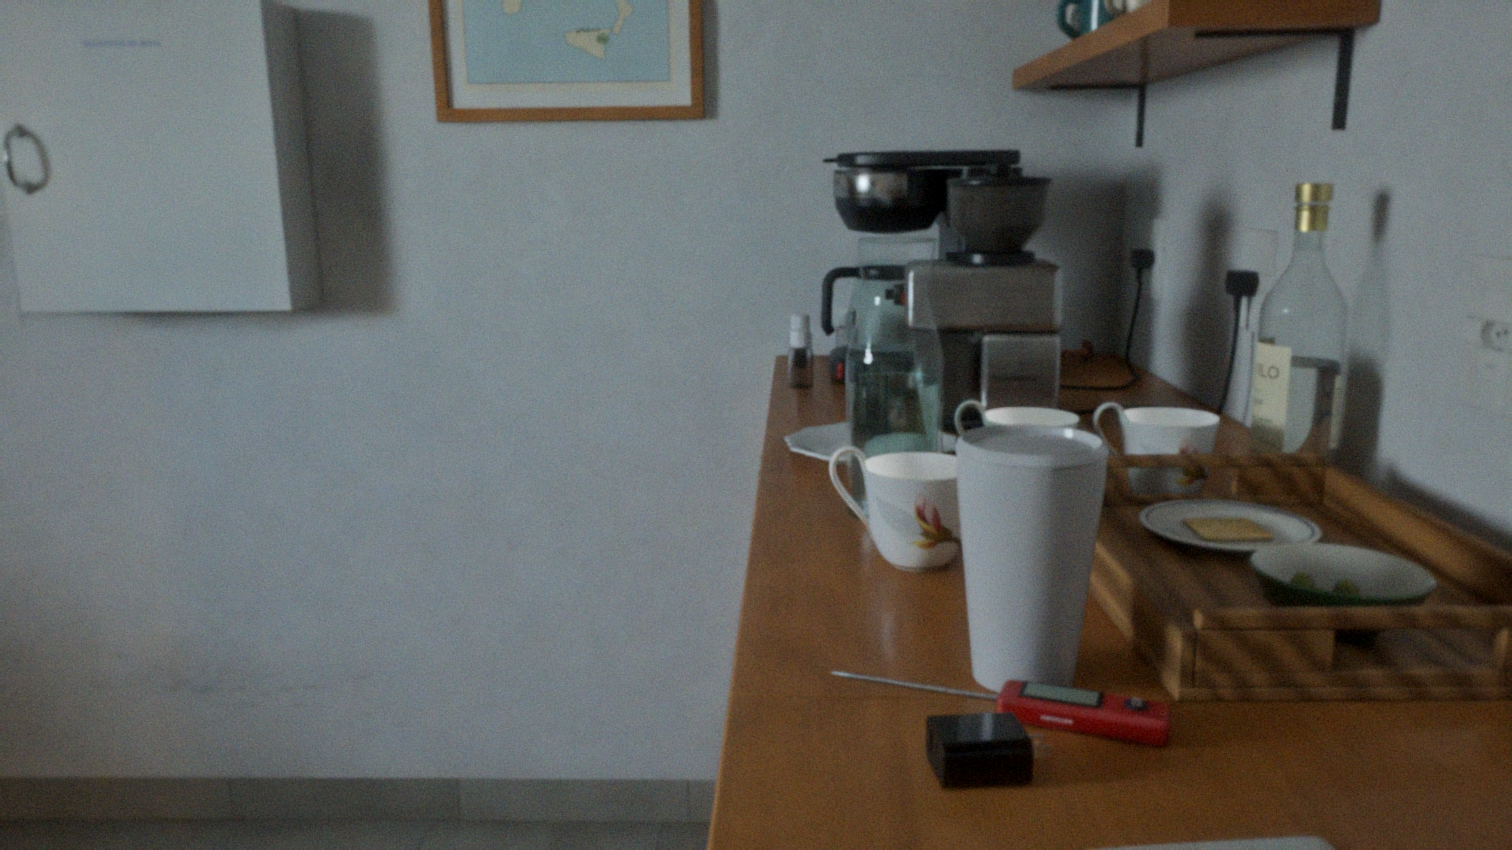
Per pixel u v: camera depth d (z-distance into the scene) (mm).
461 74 1995
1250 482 1075
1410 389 1073
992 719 626
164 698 2269
